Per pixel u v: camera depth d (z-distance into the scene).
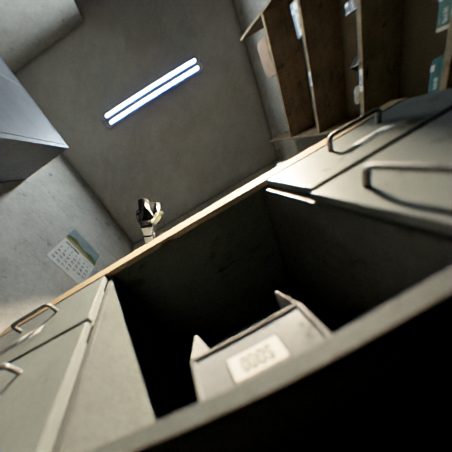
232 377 0.229
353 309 0.381
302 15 0.933
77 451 0.211
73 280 1.071
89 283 0.539
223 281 0.634
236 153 2.157
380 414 0.350
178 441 0.177
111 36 1.497
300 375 0.157
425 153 0.254
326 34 0.991
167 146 1.994
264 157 2.237
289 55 1.256
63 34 1.423
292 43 1.225
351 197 0.265
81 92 1.638
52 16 1.236
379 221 0.228
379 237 0.239
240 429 0.196
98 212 1.941
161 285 0.593
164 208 2.306
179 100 1.815
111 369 0.336
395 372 0.220
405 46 0.803
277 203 0.463
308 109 1.451
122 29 1.489
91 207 1.842
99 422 0.257
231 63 1.741
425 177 0.221
